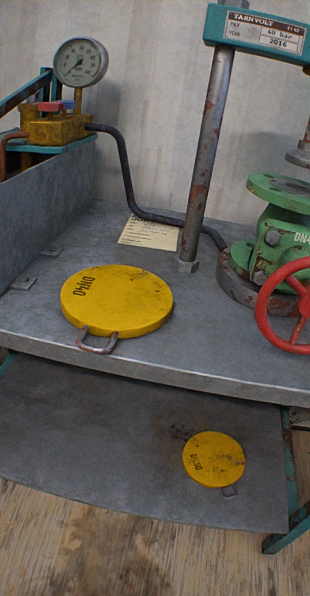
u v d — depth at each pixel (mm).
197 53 598
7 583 624
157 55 602
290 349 366
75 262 536
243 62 616
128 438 858
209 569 759
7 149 514
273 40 339
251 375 391
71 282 460
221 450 849
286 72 590
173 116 675
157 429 896
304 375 403
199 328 448
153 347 406
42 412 874
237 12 324
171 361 392
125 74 655
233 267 525
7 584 622
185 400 992
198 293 515
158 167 743
